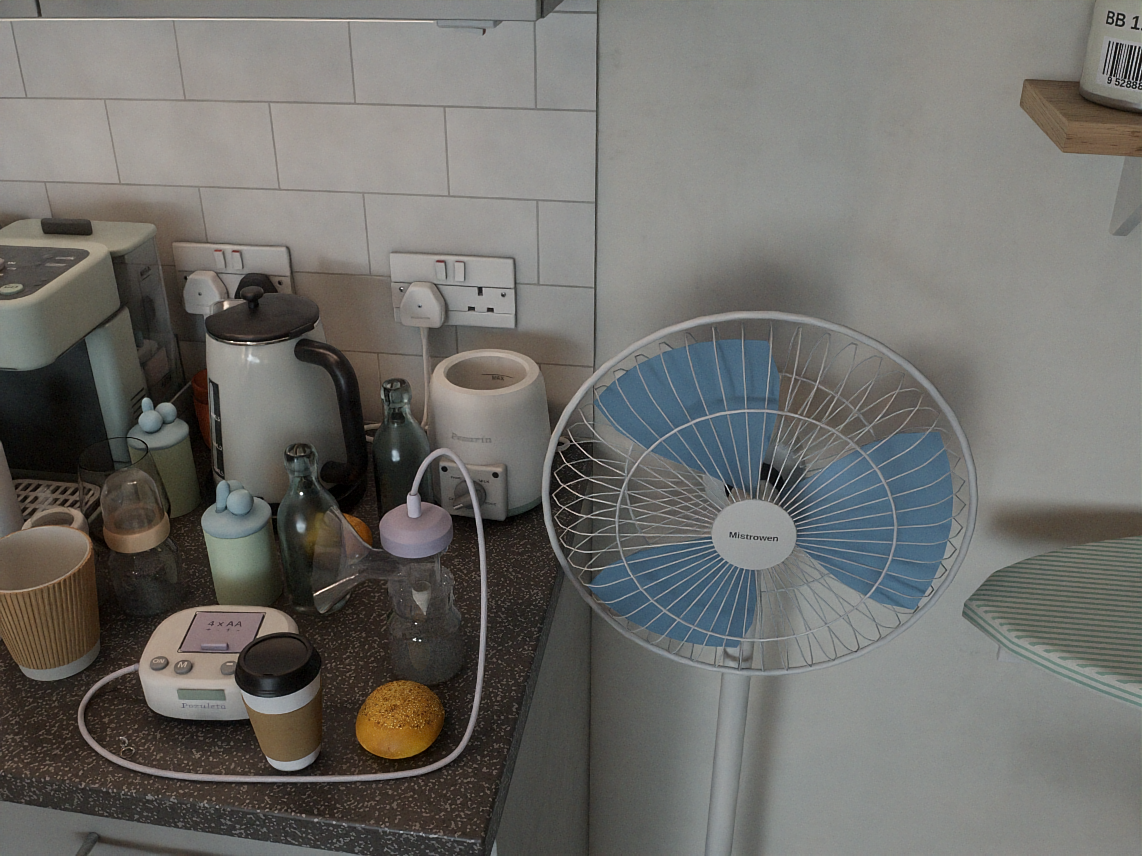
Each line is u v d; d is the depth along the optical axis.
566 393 1.319
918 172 1.140
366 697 0.953
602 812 1.670
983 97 1.094
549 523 1.106
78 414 1.180
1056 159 1.111
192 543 1.156
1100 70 0.964
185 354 1.375
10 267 1.073
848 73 1.103
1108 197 1.121
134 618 1.046
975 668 1.434
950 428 1.275
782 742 1.546
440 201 1.226
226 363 1.109
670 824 1.660
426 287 1.248
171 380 1.285
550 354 1.297
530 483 1.186
